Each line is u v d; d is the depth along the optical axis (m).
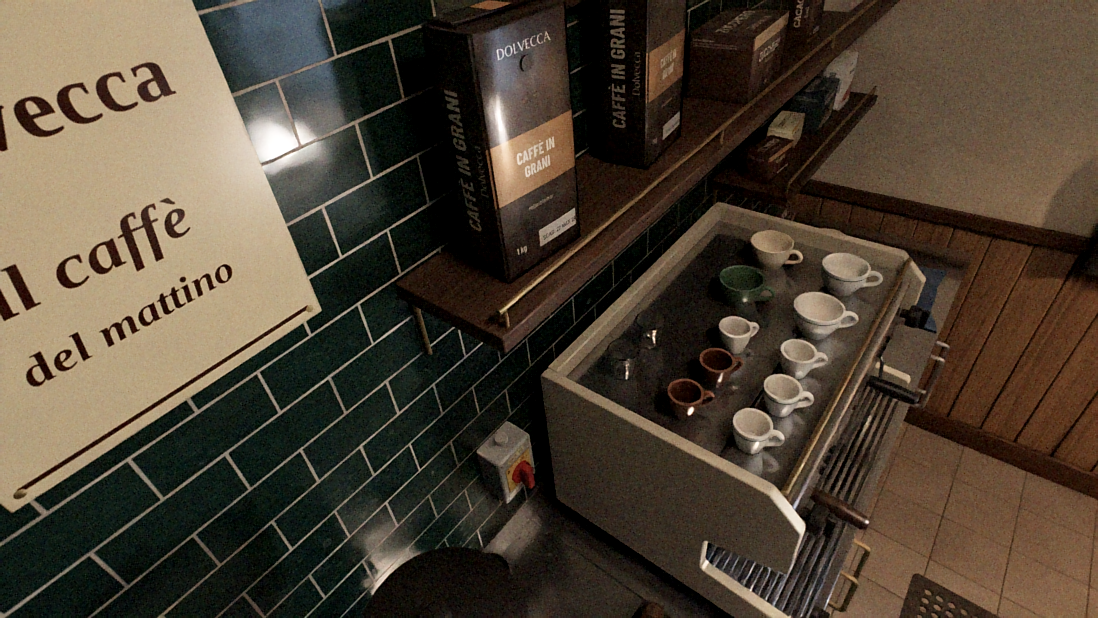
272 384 0.716
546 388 1.120
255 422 0.715
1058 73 1.645
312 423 0.785
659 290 1.325
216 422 0.674
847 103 1.879
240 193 0.604
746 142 1.702
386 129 0.722
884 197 2.092
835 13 1.588
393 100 0.716
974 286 2.075
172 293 0.584
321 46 0.623
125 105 0.502
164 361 0.600
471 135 0.672
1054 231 1.834
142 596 0.675
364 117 0.692
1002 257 1.971
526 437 1.131
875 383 1.266
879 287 1.252
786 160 1.572
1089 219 1.772
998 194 1.882
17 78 0.446
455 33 0.606
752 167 1.538
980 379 2.238
